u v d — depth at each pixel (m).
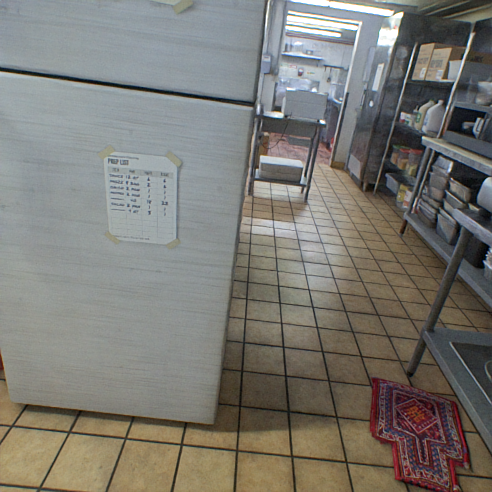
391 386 1.740
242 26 0.851
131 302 1.177
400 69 4.230
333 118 7.275
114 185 1.015
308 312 2.228
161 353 1.261
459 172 2.950
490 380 1.436
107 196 1.028
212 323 1.204
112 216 1.053
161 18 0.848
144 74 0.898
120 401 1.360
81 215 1.056
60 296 1.173
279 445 1.410
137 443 1.344
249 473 1.298
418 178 3.313
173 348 1.251
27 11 0.849
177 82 0.904
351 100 5.567
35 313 1.203
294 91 3.671
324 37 8.407
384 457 1.422
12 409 1.402
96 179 1.011
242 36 0.860
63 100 0.928
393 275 2.814
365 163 4.690
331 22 6.105
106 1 0.837
